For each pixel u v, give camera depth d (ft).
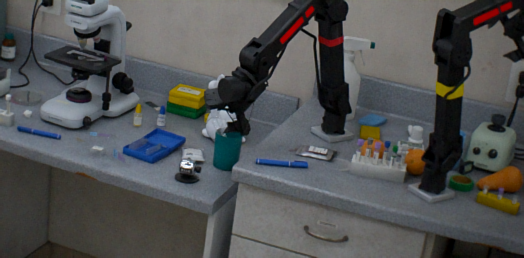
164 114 10.240
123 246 11.287
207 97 8.390
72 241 11.551
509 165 8.869
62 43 11.090
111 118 9.955
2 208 10.602
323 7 8.522
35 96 10.255
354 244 8.097
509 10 7.830
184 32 10.576
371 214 7.847
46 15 11.187
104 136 9.496
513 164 8.901
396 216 7.771
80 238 11.497
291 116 9.501
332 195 7.947
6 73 10.791
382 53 9.811
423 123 9.693
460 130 8.736
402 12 9.658
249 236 8.448
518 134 9.367
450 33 7.774
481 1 7.793
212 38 10.468
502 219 7.748
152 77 10.740
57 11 11.103
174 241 11.012
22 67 11.042
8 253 10.890
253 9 10.235
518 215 7.845
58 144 9.171
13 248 10.976
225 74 10.491
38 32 11.252
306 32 8.730
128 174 8.750
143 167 8.934
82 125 9.584
